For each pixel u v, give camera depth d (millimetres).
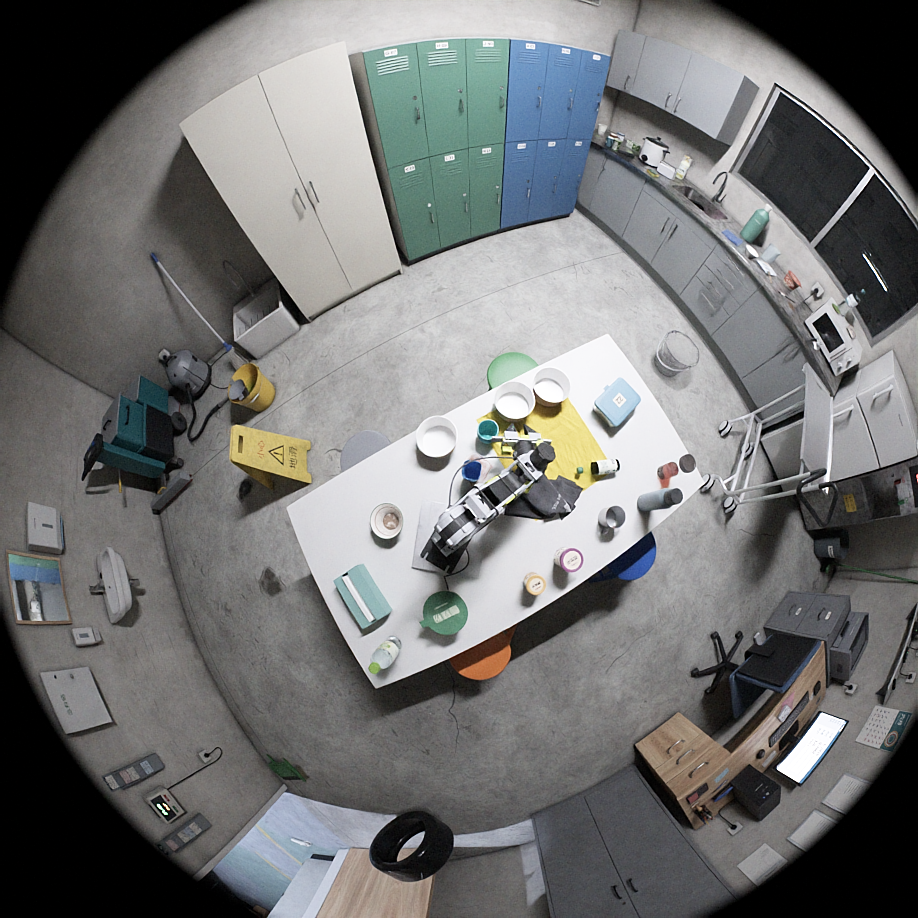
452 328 2082
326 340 2074
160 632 1158
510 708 1485
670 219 1623
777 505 1770
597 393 1163
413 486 1073
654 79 763
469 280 2200
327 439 1885
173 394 2004
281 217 1186
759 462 1858
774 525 1731
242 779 881
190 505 1753
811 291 1126
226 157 616
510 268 2239
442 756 1380
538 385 1156
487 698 1504
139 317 1154
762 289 1276
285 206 1138
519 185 1861
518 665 1560
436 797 1265
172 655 1149
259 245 1251
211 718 1103
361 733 1406
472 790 1293
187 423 1925
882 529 925
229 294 1719
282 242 1345
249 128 554
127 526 1266
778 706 762
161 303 1256
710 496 1798
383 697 1490
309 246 1500
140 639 924
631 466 1093
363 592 916
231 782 770
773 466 1797
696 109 766
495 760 1374
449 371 1997
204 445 1875
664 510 1052
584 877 447
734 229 1357
